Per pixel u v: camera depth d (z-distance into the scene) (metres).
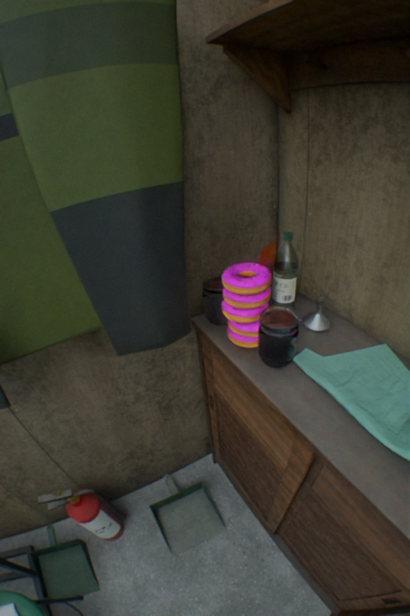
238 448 0.848
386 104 0.379
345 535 0.464
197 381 0.958
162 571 0.820
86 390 0.743
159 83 0.343
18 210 0.372
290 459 0.541
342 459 0.388
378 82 0.361
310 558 0.668
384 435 0.391
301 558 0.722
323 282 0.729
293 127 0.605
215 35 0.384
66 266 0.455
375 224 0.524
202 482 1.147
